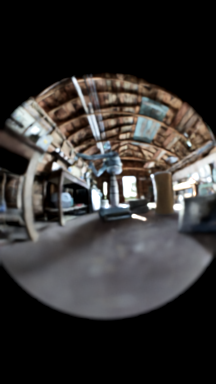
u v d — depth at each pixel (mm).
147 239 442
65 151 1651
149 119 550
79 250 368
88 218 1428
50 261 155
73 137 1562
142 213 1568
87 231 756
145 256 245
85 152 2609
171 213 912
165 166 3758
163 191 1054
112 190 1416
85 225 975
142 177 5289
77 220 1228
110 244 477
